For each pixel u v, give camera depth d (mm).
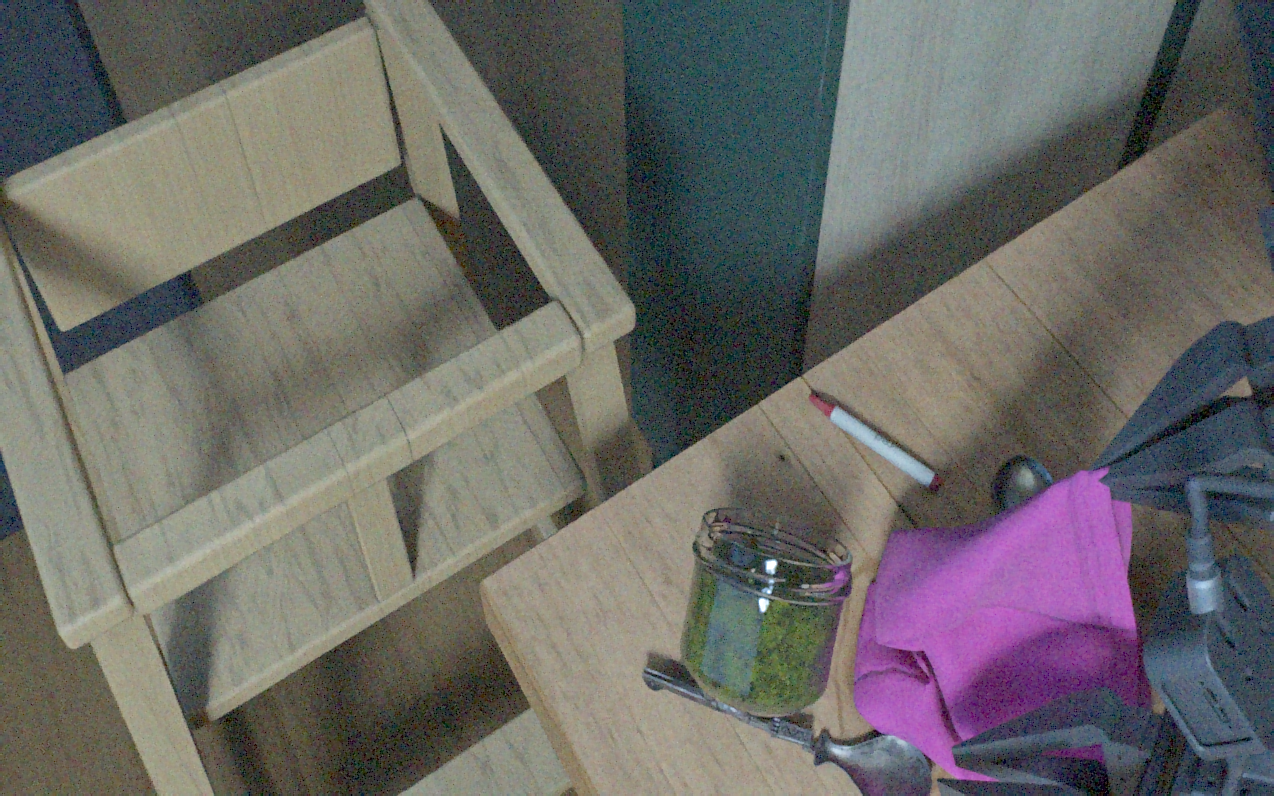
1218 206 820
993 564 573
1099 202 824
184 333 1019
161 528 698
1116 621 578
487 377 747
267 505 705
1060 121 1090
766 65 937
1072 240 807
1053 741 530
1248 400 524
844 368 759
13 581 1563
